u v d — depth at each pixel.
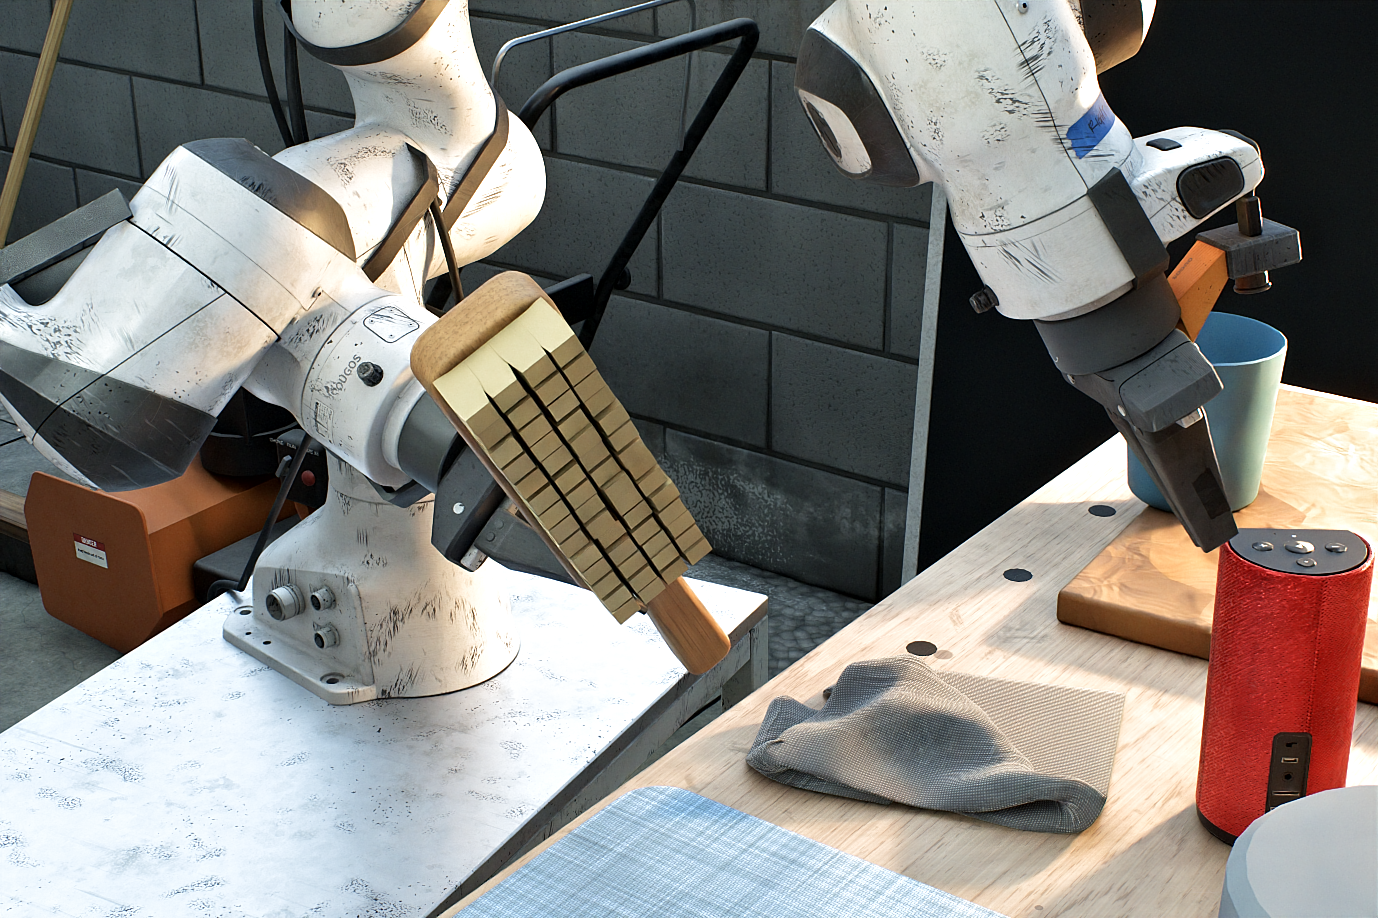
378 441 1.045
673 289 3.195
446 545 1.021
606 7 3.093
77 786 1.352
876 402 3.033
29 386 0.970
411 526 1.416
